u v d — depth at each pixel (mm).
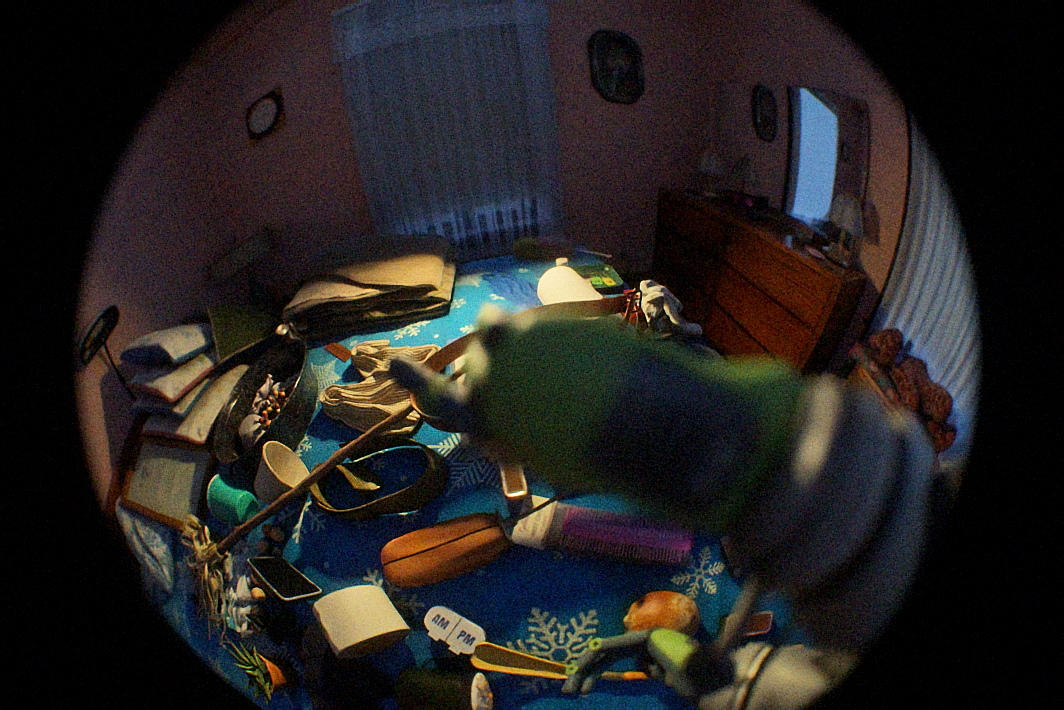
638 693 150
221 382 593
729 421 55
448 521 342
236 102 498
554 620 261
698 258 1324
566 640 235
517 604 282
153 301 443
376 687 140
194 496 311
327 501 396
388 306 817
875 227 451
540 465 91
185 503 275
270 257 1241
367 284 804
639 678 164
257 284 1103
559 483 89
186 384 396
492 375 84
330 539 344
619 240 1730
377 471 458
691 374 63
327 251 882
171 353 346
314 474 366
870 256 535
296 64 553
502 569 325
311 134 897
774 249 802
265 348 859
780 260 789
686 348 580
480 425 115
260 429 489
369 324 829
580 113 1169
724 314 1231
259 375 604
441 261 917
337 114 882
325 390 570
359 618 186
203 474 375
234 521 287
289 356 665
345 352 748
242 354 809
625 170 1424
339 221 1277
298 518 366
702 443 56
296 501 394
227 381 621
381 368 623
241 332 661
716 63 834
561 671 196
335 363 719
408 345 744
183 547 197
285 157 914
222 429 421
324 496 400
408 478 447
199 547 193
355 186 1183
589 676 141
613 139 1289
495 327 88
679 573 281
